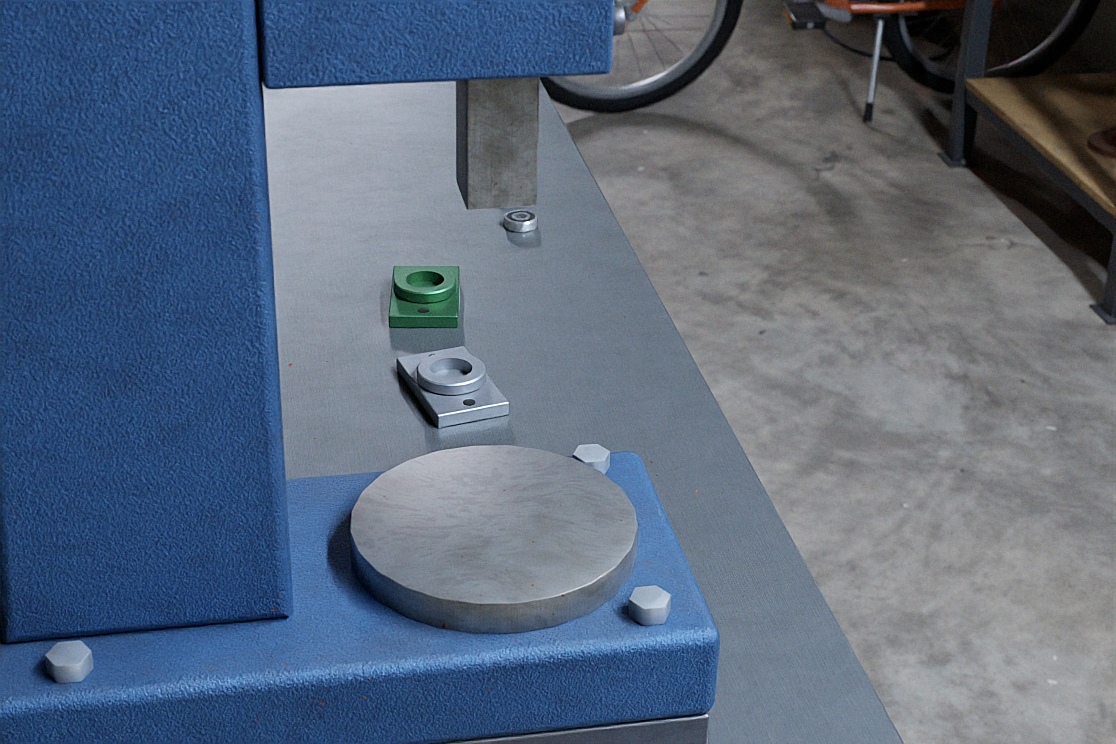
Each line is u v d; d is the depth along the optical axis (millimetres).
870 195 3426
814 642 782
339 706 643
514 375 988
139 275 585
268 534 641
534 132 613
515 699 657
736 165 3544
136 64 551
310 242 1135
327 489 741
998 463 2572
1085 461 2582
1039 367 2830
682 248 3195
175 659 640
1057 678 2140
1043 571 2336
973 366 2829
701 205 3366
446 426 937
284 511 641
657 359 1008
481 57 572
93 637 650
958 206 3389
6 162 558
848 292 3053
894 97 3910
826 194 3425
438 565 671
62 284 581
